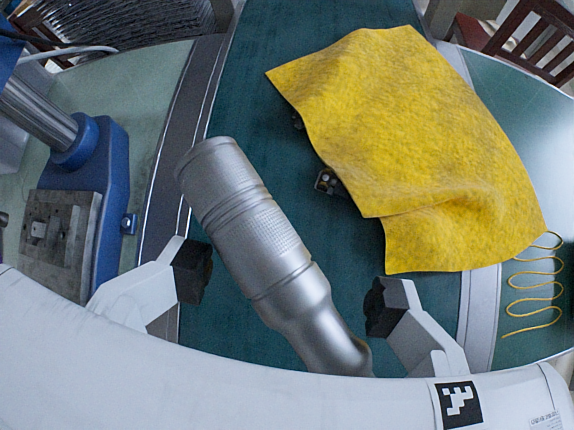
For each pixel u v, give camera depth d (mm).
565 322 273
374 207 315
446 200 310
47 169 319
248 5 439
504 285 302
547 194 326
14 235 357
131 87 405
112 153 320
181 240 92
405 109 363
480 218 319
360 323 306
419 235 299
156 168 363
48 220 245
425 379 51
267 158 357
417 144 350
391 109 364
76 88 424
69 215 264
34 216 248
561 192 325
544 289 292
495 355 279
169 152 367
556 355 260
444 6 348
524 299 291
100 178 306
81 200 282
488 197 307
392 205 314
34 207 271
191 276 82
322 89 345
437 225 305
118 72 420
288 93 370
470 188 309
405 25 412
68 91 426
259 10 433
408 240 303
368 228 331
